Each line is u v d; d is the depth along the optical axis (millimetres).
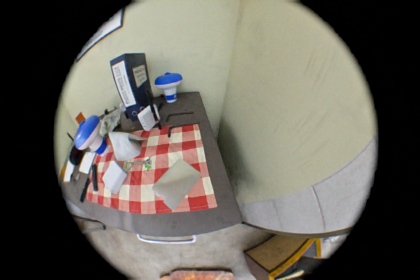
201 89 560
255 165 408
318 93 106
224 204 175
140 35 157
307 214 129
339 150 76
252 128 398
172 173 204
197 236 535
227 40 327
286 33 90
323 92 92
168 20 152
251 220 450
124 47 159
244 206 547
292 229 159
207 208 165
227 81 548
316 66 80
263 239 507
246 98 397
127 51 190
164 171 206
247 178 491
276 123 262
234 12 165
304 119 163
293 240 269
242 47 297
